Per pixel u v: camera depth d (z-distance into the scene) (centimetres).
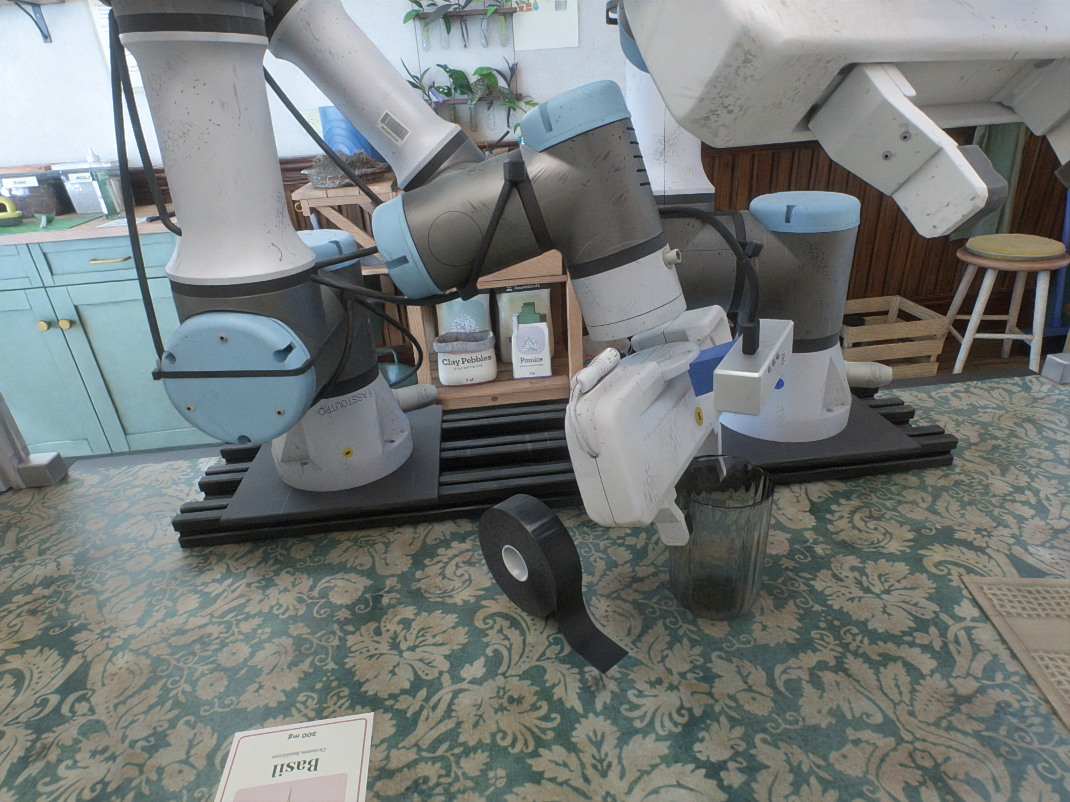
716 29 15.9
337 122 192.9
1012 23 19.1
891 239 254.4
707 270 53.9
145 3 31.5
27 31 196.5
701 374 38.3
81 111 207.3
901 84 17.1
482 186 35.8
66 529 59.2
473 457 61.1
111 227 178.5
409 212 36.5
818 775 34.2
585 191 35.2
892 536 51.2
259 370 38.5
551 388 209.9
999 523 51.8
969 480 57.3
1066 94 21.6
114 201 189.8
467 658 42.8
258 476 58.6
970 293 266.3
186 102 34.0
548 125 35.4
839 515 54.0
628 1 19.3
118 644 45.9
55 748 38.6
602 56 215.5
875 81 16.8
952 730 36.0
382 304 231.0
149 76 33.9
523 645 43.5
